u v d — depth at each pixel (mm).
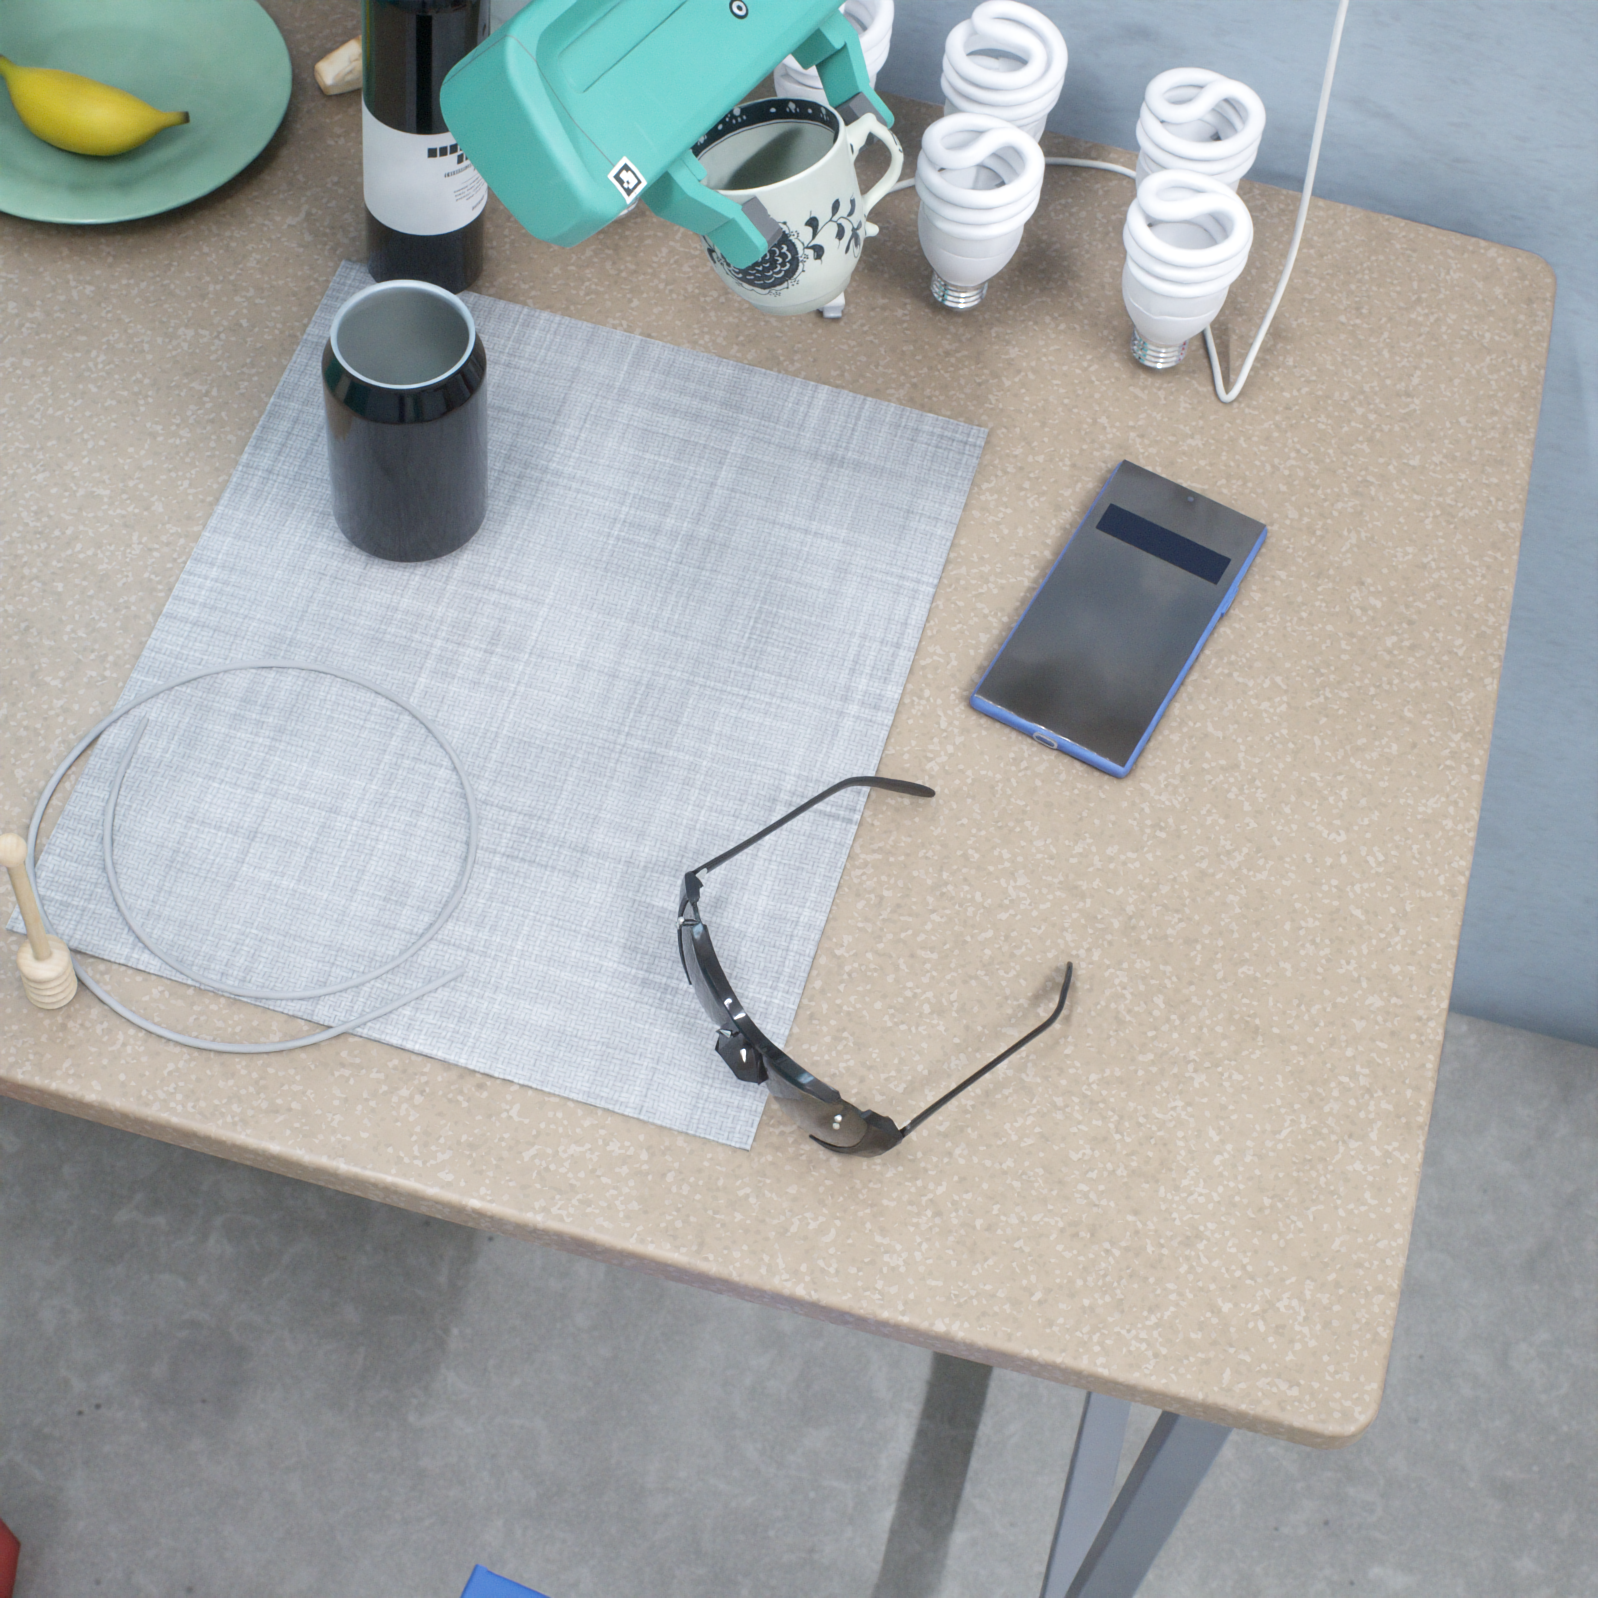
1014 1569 1822
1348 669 1290
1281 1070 1183
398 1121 1143
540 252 1383
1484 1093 2024
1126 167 1440
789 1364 1884
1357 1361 1118
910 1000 1187
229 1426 1833
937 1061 1174
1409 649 1298
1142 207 1290
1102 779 1250
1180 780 1253
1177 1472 1269
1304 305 1401
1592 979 1980
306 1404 1845
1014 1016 1187
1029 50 1331
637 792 1227
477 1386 1860
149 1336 1861
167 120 1373
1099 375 1368
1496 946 1976
